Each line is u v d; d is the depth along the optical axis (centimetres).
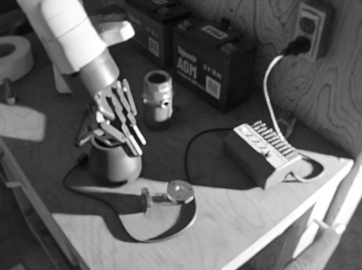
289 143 83.3
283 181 75.6
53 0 48.6
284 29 81.2
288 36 81.2
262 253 126.1
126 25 53.7
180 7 97.2
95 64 53.5
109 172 70.7
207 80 88.4
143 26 100.6
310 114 85.6
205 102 93.0
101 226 67.6
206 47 83.7
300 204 71.5
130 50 109.5
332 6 69.4
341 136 81.0
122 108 61.3
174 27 89.4
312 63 79.2
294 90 86.5
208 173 77.0
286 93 88.8
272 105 92.6
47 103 92.1
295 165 74.2
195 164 78.7
